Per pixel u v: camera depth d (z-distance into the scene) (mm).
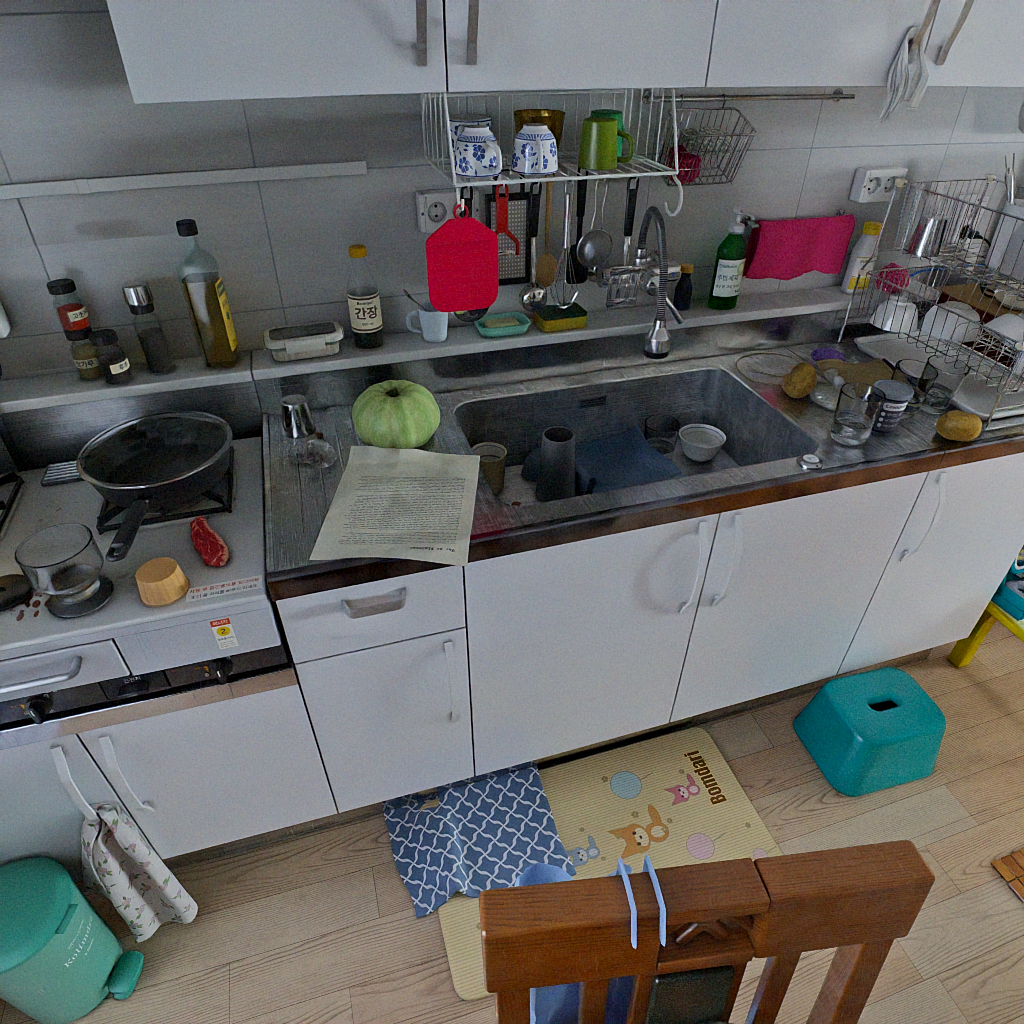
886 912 593
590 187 1418
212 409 1353
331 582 1032
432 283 1145
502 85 1000
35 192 1127
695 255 1584
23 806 1137
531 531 1094
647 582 1279
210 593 1010
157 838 1296
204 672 1082
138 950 1353
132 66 857
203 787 1247
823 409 1437
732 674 1568
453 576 1121
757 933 594
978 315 1555
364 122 1225
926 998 1293
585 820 1572
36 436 1279
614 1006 754
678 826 1562
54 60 1043
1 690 923
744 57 1076
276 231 1288
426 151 1254
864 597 1545
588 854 1509
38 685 936
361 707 1246
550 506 1155
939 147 1604
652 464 1578
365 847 1531
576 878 1467
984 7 1140
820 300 1663
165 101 890
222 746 1197
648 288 1429
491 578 1150
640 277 1451
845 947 658
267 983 1311
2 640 931
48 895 1156
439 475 1223
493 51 970
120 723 1085
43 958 1114
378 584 1082
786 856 597
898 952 1359
